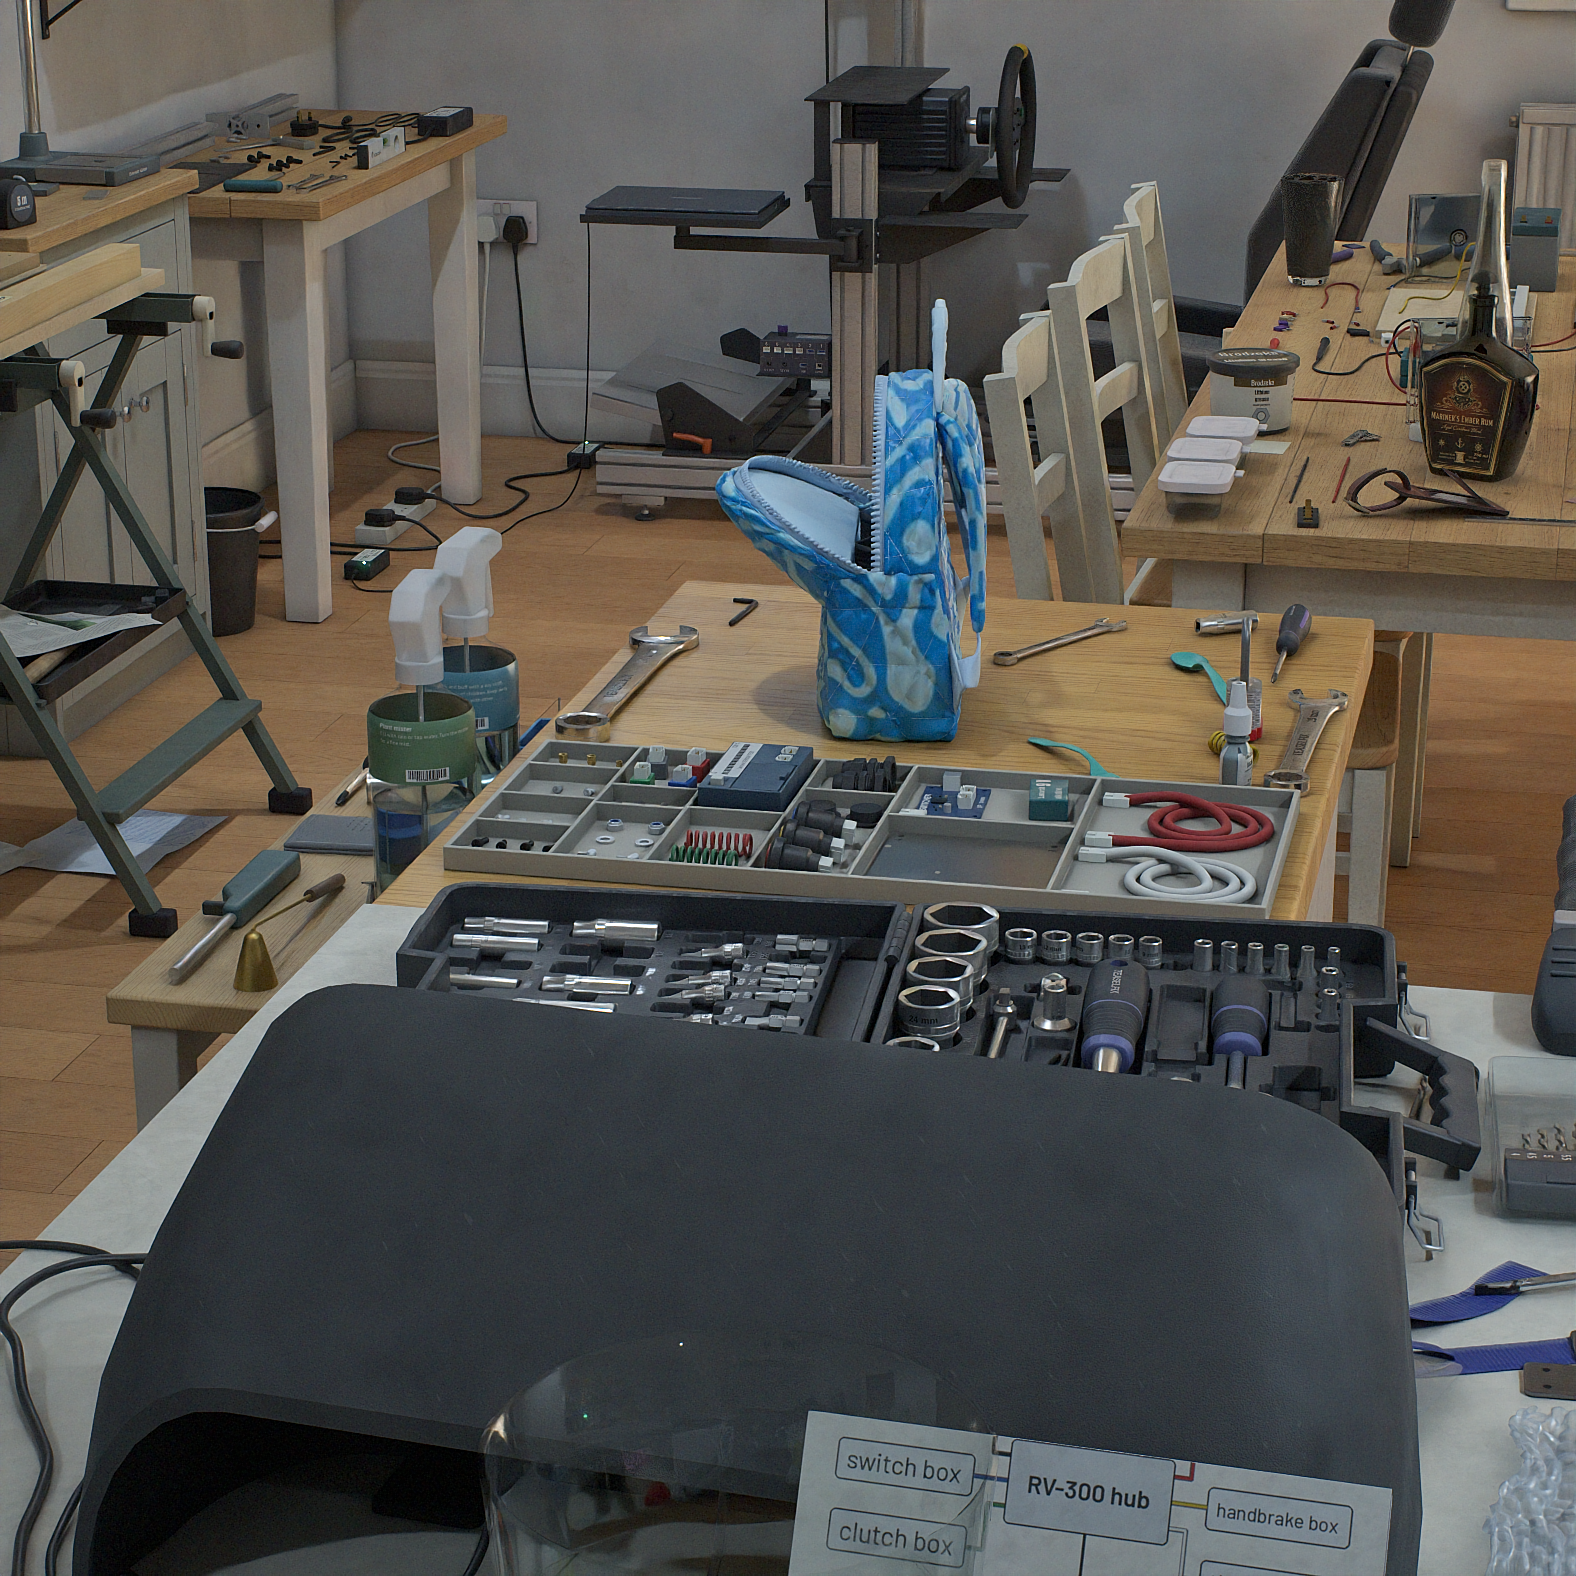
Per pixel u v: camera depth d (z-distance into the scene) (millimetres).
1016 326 7268
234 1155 1431
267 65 7038
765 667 2706
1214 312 6954
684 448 6833
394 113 6842
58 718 5454
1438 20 6405
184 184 5757
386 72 7400
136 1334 1412
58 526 5407
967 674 2474
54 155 5784
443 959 1991
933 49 7133
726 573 6498
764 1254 1353
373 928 2165
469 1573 1407
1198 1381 1292
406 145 6471
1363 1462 1296
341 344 7558
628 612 6251
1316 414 4288
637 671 2666
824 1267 1345
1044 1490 1278
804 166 7264
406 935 2154
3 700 4697
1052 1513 1276
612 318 7454
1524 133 6831
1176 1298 1310
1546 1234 1757
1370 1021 1915
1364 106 6360
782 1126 1384
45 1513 1507
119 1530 1439
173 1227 1431
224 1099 1920
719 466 6793
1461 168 6975
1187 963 2039
